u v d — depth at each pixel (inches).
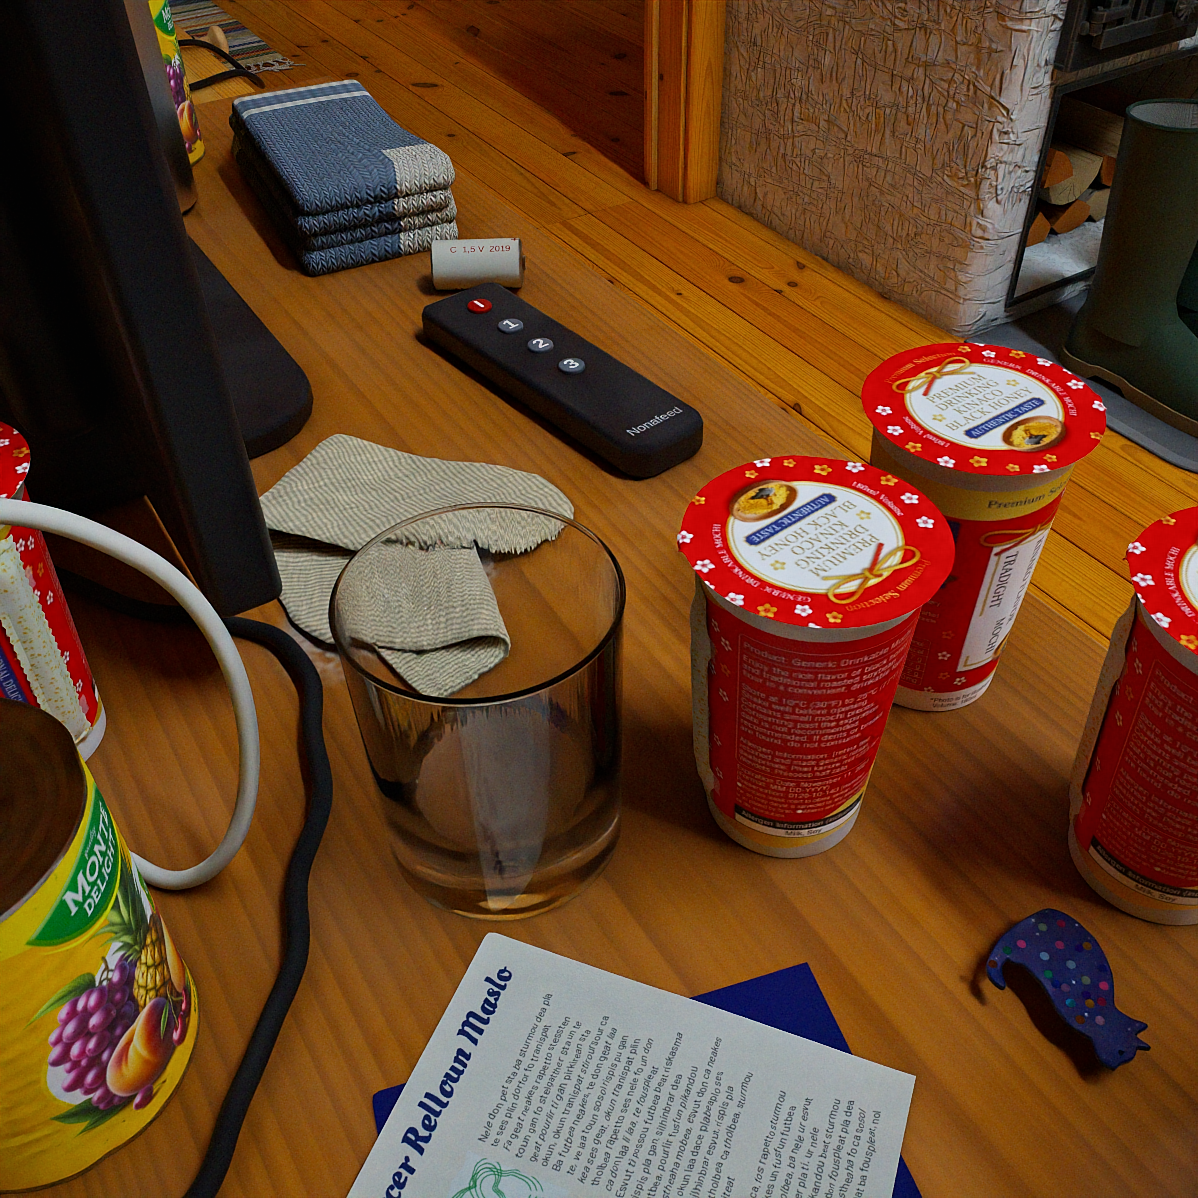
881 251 72.73
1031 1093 12.22
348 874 14.35
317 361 23.10
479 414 21.63
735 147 81.24
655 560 18.53
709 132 81.64
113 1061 11.27
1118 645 12.33
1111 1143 11.83
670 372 22.55
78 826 10.07
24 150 13.46
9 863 9.80
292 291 25.21
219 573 14.52
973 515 13.54
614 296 24.78
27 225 14.01
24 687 14.30
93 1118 11.41
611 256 78.73
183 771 15.58
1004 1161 11.72
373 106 28.05
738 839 14.48
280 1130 12.09
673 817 14.88
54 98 10.63
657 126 83.23
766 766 13.17
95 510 19.63
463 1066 12.50
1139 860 13.07
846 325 71.51
